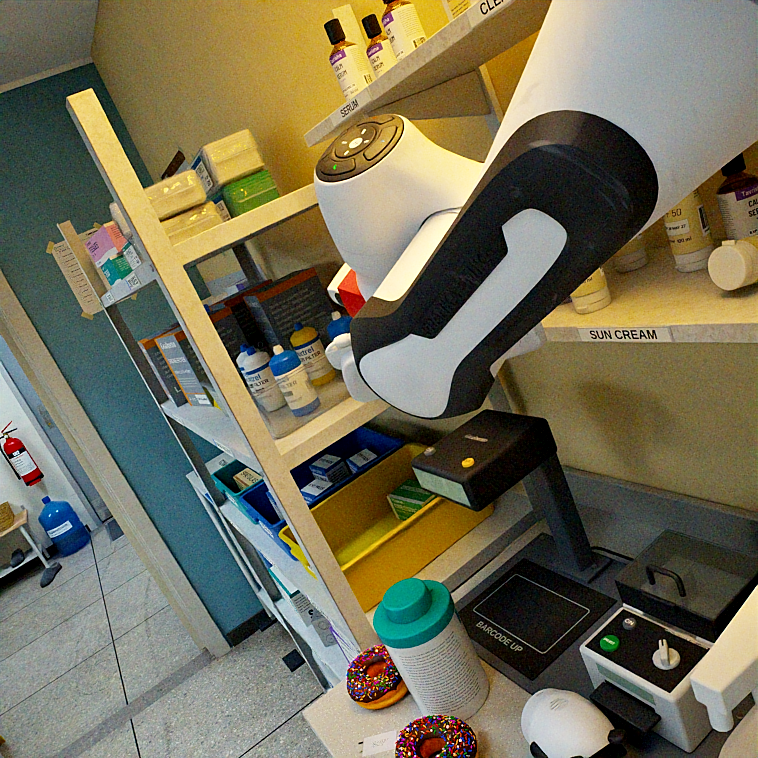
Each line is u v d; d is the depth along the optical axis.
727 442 0.814
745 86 0.193
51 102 2.320
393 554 1.122
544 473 0.902
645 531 0.994
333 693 0.961
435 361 0.352
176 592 2.683
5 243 2.291
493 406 1.120
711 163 0.219
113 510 2.667
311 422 1.034
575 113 0.215
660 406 0.882
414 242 0.407
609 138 0.212
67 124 2.352
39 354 2.359
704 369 0.788
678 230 0.595
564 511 0.925
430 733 0.764
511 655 0.869
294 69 1.226
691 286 0.571
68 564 4.729
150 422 2.582
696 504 0.893
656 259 0.693
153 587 3.735
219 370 0.893
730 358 0.748
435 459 0.860
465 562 1.127
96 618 3.671
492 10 0.498
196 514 2.699
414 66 0.609
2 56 2.021
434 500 1.150
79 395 2.450
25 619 4.102
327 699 0.954
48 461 5.046
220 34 1.406
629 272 0.692
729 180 0.641
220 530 2.705
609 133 0.212
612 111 0.210
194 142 1.896
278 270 1.854
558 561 0.999
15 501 4.955
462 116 0.835
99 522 5.254
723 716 0.310
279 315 1.451
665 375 0.846
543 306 0.278
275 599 2.025
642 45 0.196
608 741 0.628
